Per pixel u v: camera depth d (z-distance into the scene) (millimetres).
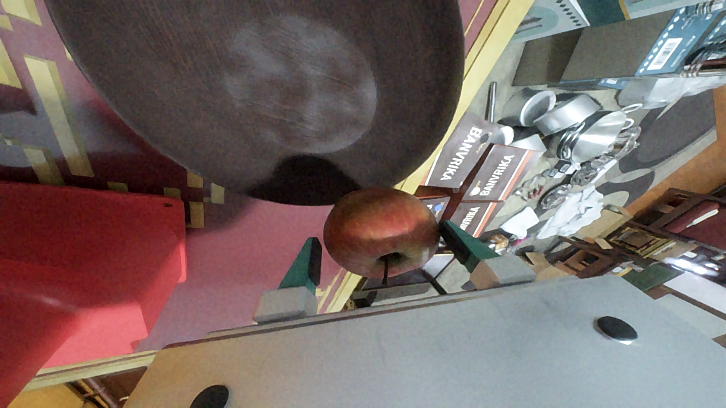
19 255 90
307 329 50
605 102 1099
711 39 552
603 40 564
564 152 1031
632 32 516
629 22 514
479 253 78
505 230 1694
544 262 2243
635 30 511
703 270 3788
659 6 381
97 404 708
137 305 126
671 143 1740
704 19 498
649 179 2142
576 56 623
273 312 61
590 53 595
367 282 1286
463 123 371
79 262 103
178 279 193
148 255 138
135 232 137
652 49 502
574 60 631
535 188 1443
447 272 1899
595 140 1095
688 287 3982
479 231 694
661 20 474
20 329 89
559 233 2126
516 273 67
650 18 486
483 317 50
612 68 569
